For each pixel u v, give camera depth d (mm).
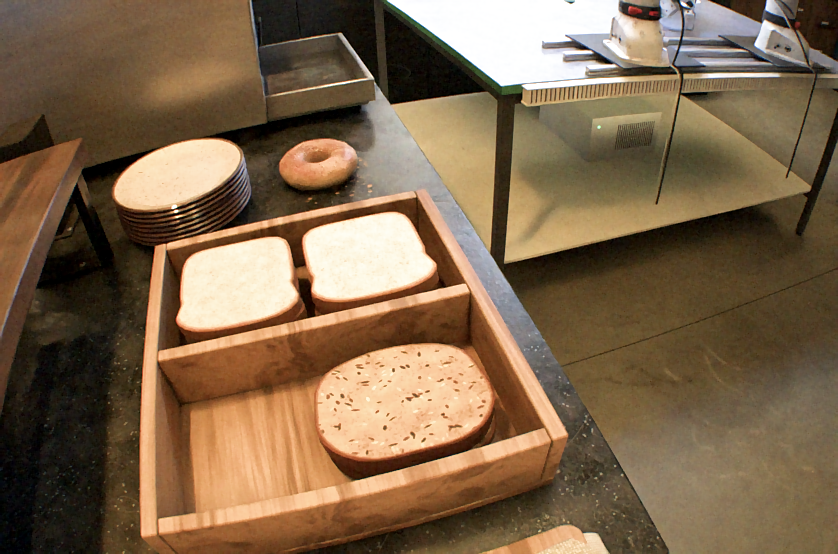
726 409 1425
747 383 1488
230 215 608
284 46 990
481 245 581
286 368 426
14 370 456
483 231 1725
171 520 286
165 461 339
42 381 446
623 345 1644
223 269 467
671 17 1827
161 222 566
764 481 1228
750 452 1304
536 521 349
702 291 1810
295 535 316
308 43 1001
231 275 460
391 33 2418
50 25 574
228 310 428
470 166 2034
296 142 779
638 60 1270
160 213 554
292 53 1004
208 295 442
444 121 2338
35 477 366
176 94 705
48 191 424
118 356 473
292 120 840
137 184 614
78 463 381
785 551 1062
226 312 426
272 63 984
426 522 353
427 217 516
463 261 460
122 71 655
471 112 2405
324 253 478
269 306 430
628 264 1935
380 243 486
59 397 433
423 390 383
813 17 3181
